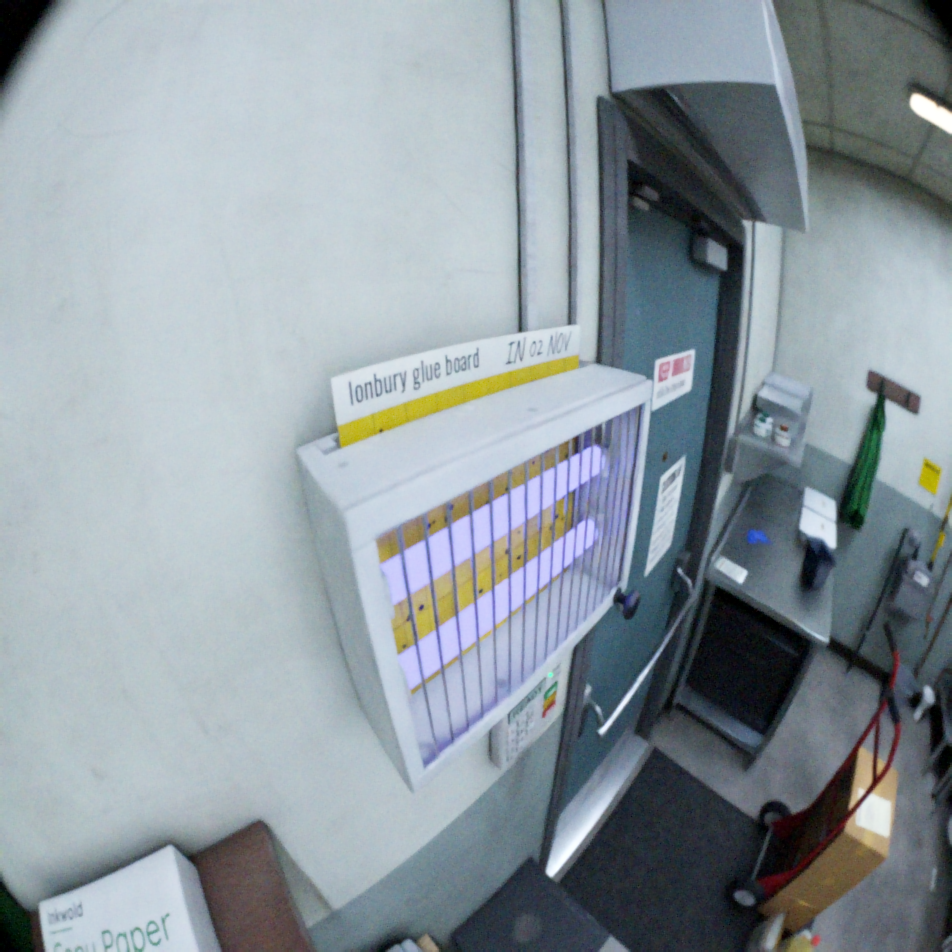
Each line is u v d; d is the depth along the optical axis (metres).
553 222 0.374
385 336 0.288
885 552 1.577
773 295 1.628
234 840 0.275
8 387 0.078
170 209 0.144
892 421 1.393
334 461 0.233
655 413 0.854
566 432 0.295
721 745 1.758
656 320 0.745
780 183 0.482
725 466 1.309
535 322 0.378
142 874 0.167
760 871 1.121
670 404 0.912
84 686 0.155
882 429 1.427
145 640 0.198
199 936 0.157
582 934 0.828
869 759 0.780
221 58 0.121
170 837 0.224
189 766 0.239
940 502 1.126
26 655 0.106
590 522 0.466
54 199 0.070
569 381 0.364
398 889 0.550
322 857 0.391
